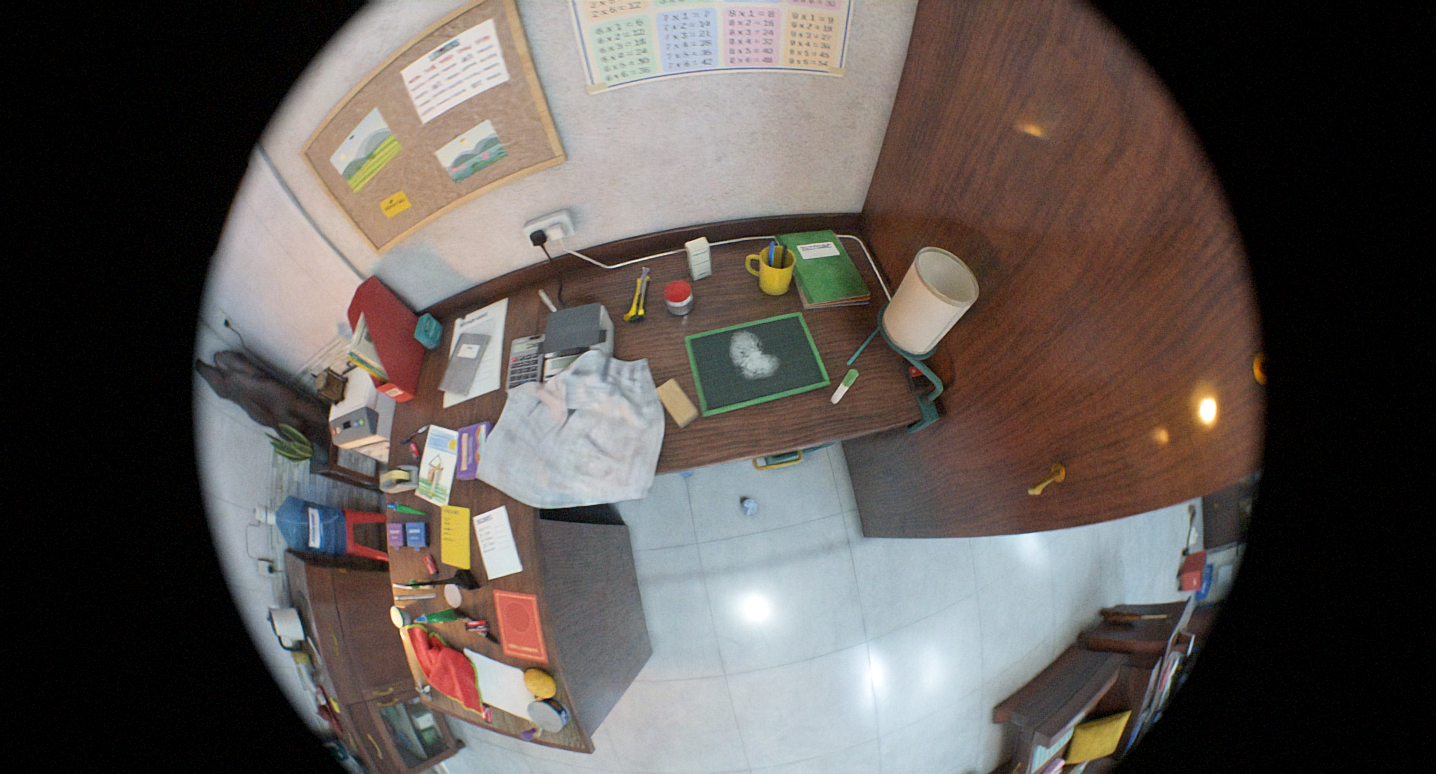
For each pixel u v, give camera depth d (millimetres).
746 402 680
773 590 1193
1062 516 331
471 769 603
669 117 515
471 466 610
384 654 624
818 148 631
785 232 869
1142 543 968
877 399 687
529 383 683
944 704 891
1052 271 308
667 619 1150
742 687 1027
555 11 227
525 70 312
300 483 641
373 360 546
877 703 950
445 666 414
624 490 632
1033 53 130
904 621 1103
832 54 395
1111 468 239
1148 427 174
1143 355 176
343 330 631
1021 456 437
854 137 600
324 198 255
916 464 822
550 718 394
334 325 587
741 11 305
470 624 476
